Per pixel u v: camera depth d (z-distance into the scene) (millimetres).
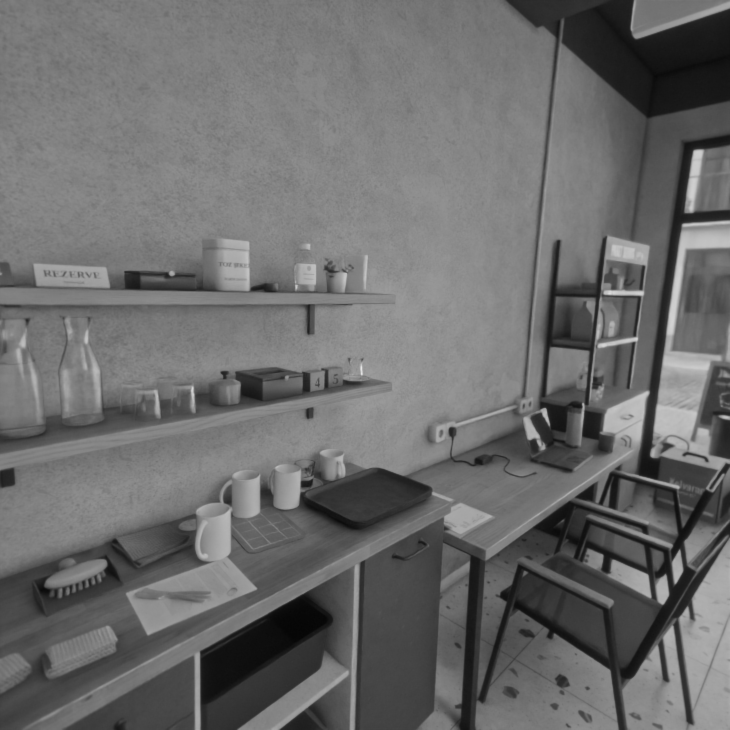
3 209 1082
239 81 1427
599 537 2381
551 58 2697
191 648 992
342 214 1773
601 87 3210
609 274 3340
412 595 1588
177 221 1350
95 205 1204
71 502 1257
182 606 1082
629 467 3477
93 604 1085
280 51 1509
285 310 1649
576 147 3078
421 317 2191
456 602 2550
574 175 3116
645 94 3790
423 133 2031
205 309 1442
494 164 2444
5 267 954
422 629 1659
